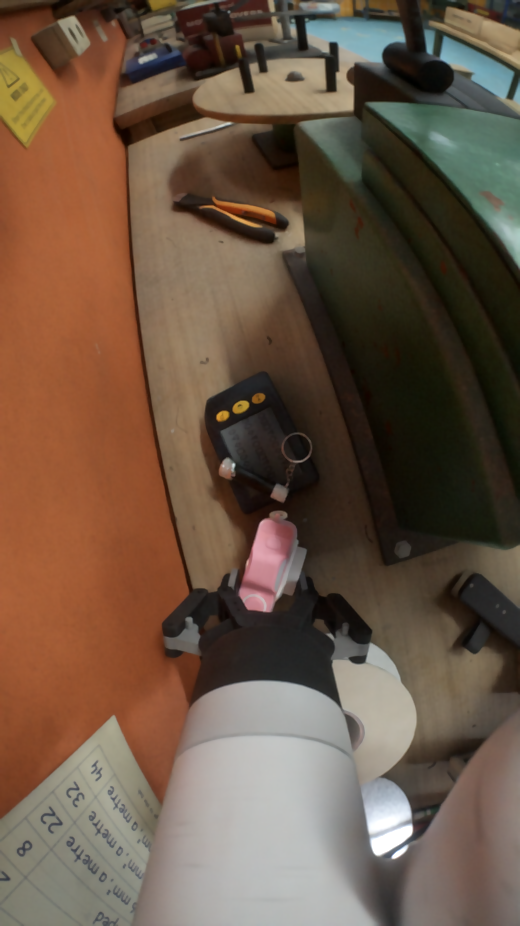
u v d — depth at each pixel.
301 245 0.361
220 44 0.285
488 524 0.128
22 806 0.074
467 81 0.088
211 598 0.243
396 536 0.306
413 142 0.086
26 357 0.183
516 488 0.115
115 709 0.174
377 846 0.197
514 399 0.102
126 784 0.143
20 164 0.158
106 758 0.142
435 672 0.291
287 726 0.097
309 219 0.251
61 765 0.110
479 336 0.112
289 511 0.332
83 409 0.247
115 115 0.379
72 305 0.250
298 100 0.240
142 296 0.386
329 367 0.332
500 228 0.077
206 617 0.241
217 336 0.362
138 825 0.129
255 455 0.313
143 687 0.213
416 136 0.086
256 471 0.311
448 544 0.297
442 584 0.301
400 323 0.164
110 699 0.174
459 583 0.283
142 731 0.188
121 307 0.362
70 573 0.185
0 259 0.154
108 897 0.068
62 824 0.085
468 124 0.083
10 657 0.117
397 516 0.297
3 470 0.150
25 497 0.163
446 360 0.131
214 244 0.379
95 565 0.213
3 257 0.157
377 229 0.142
